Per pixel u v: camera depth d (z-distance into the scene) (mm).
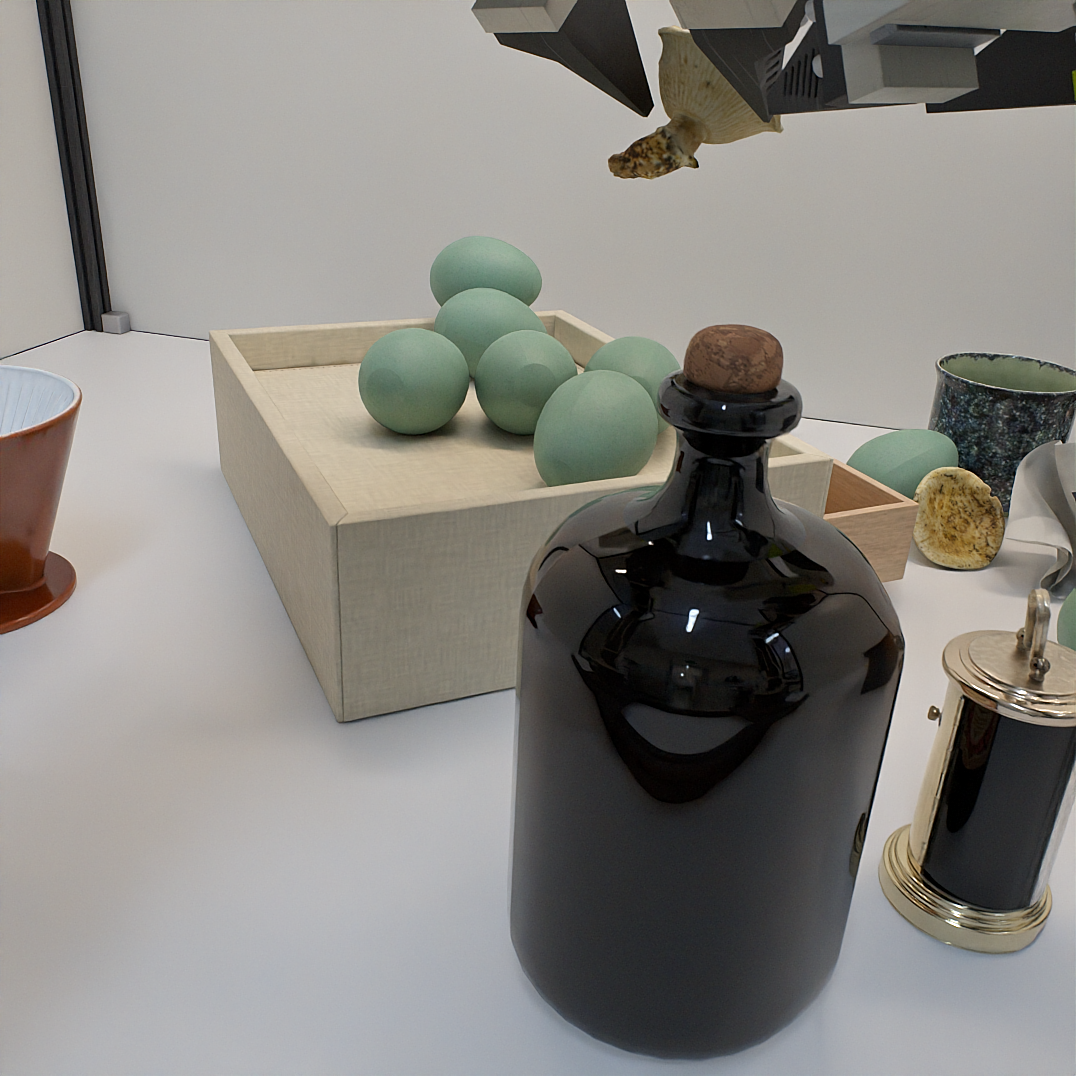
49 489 535
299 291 979
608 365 575
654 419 527
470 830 415
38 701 480
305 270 969
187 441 781
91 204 995
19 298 951
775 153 820
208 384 905
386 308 962
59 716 471
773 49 343
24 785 428
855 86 269
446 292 720
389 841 407
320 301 978
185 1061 319
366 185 921
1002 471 688
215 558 614
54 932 361
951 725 359
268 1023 332
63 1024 329
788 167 822
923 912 376
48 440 510
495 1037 331
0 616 535
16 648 519
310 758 451
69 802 420
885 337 852
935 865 376
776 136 815
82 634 533
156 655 519
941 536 648
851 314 852
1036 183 780
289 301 986
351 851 402
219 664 514
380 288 956
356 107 896
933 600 607
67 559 605
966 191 794
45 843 399
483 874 394
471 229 911
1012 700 336
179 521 657
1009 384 744
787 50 790
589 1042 331
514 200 890
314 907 376
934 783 371
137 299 1031
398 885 387
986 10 254
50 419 505
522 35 403
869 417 881
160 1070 316
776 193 831
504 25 399
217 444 779
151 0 909
